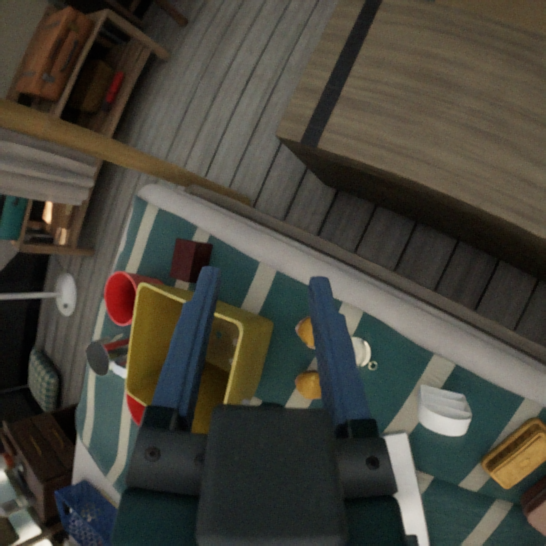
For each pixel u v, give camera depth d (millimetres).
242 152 1201
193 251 519
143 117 1484
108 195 1580
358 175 674
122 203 1519
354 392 114
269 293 512
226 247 551
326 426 70
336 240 1031
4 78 1114
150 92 1474
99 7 1321
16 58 1112
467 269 848
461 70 470
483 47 446
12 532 924
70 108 1536
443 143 491
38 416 1351
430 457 389
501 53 432
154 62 1483
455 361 387
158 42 1485
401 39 518
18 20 998
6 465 1115
